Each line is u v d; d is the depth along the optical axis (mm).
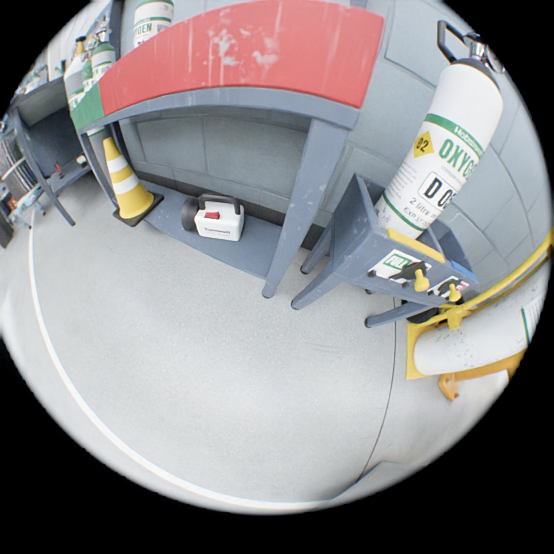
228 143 403
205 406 206
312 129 107
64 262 326
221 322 392
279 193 475
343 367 313
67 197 628
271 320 417
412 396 171
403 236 143
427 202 126
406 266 151
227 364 308
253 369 308
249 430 170
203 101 111
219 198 348
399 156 254
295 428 179
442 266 127
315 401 241
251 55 71
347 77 65
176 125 398
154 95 110
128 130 463
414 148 126
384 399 203
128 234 539
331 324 417
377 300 480
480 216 179
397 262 157
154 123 408
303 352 353
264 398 248
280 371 309
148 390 188
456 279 121
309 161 129
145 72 85
